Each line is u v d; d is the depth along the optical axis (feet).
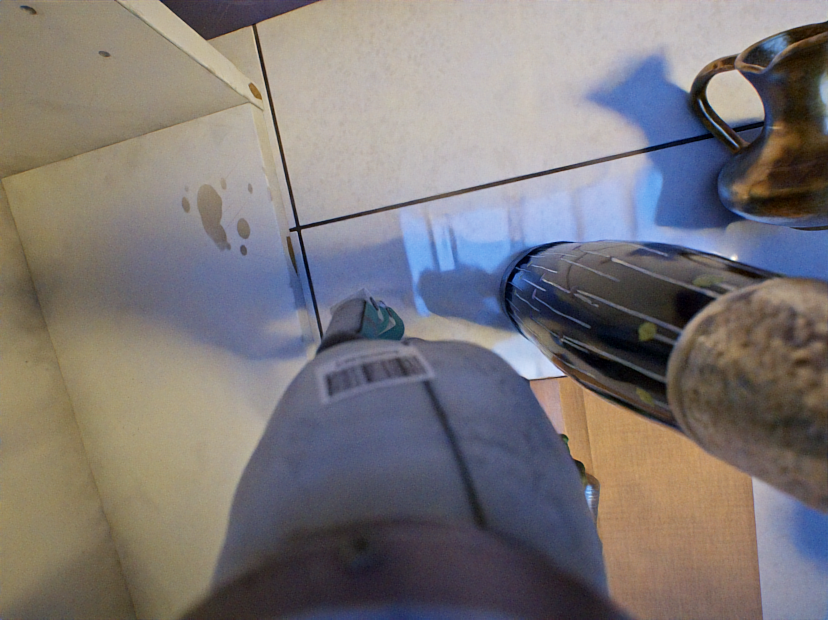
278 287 0.853
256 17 0.802
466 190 0.808
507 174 0.786
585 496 0.189
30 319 0.956
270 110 0.857
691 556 0.830
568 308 0.380
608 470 0.833
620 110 0.732
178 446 0.973
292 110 0.845
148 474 1.005
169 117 0.803
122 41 0.559
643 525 0.838
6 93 0.627
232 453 0.946
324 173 0.854
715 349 0.206
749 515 0.795
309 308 0.912
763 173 0.575
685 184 0.731
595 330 0.325
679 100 0.712
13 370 0.904
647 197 0.746
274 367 0.887
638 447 0.814
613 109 0.733
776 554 0.808
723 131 0.681
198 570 1.026
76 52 0.564
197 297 0.895
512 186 0.787
